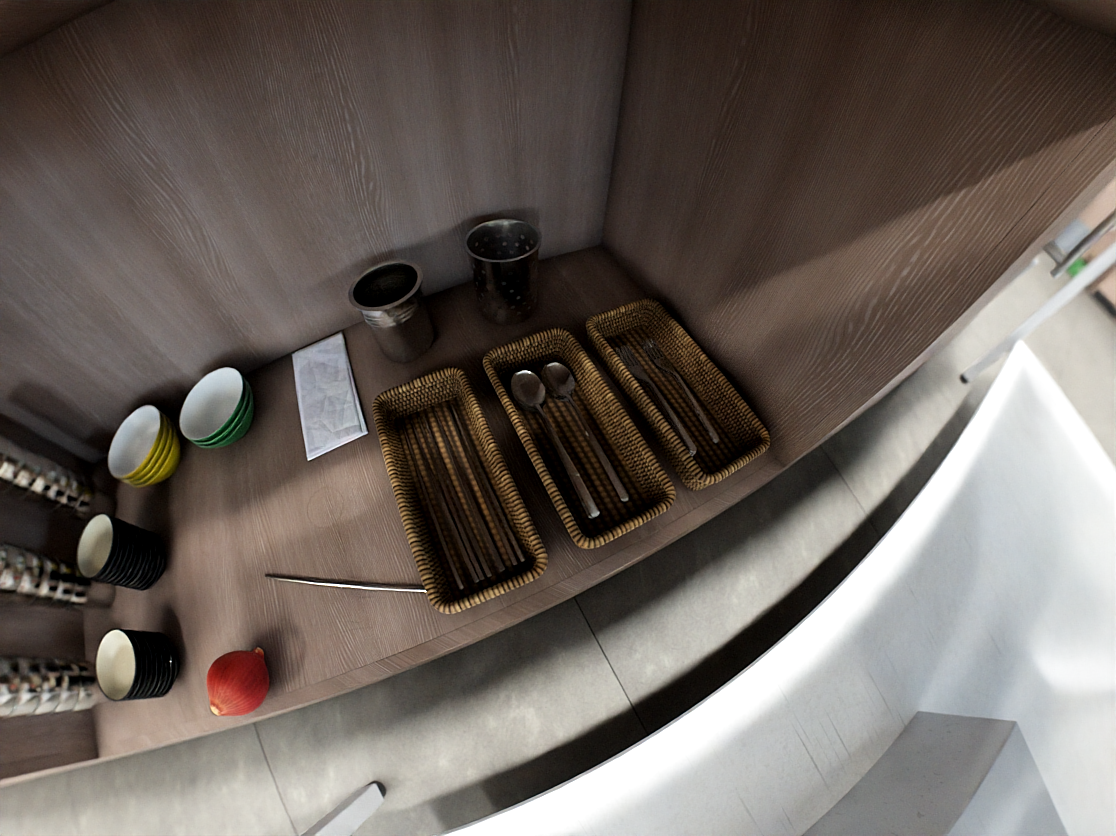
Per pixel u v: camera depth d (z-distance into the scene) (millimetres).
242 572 394
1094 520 378
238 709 274
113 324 328
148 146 218
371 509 442
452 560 411
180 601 366
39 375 288
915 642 321
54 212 192
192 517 421
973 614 328
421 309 489
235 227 351
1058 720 233
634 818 259
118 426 438
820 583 574
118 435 393
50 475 292
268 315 478
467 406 486
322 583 395
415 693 493
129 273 300
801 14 180
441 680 505
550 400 511
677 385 529
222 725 303
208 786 371
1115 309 1350
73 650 287
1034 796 129
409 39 275
